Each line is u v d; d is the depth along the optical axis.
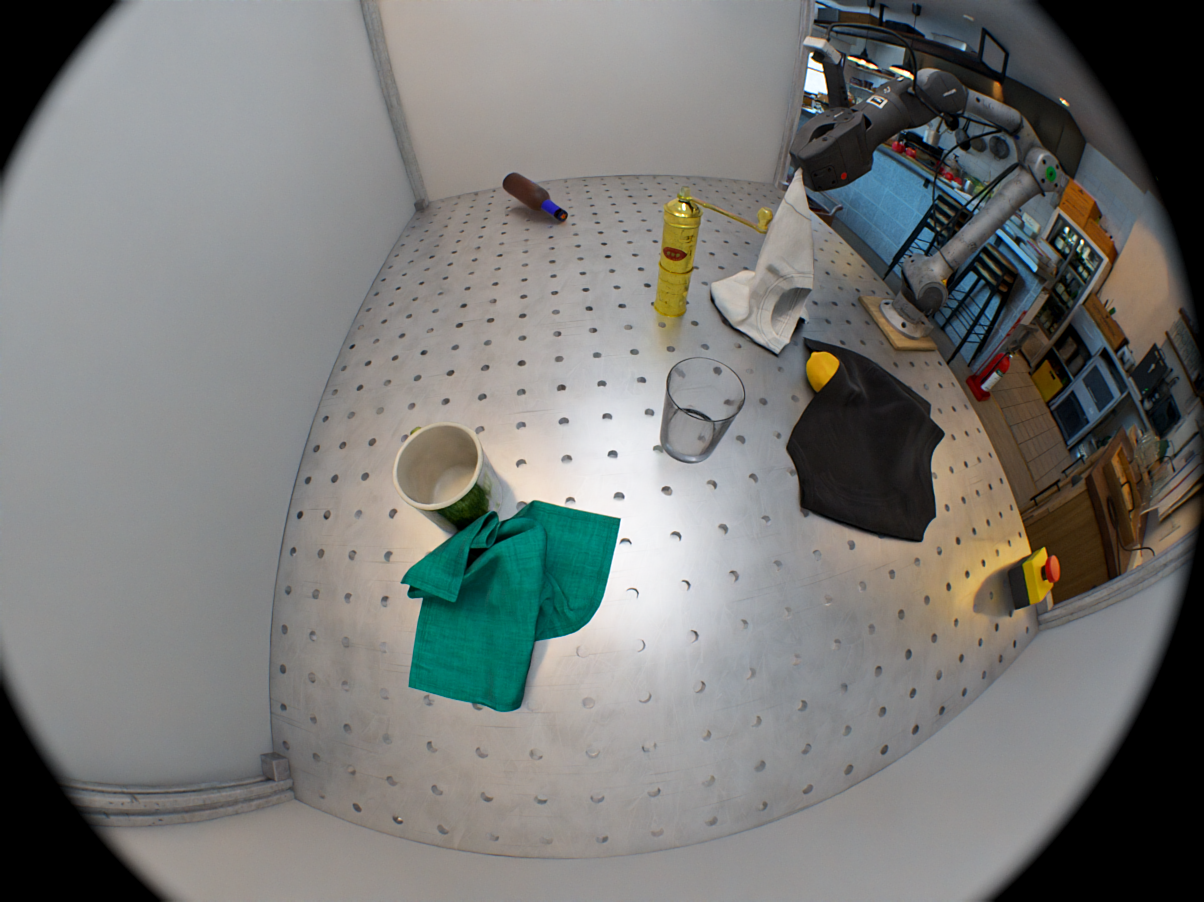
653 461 0.396
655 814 0.196
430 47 0.495
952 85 0.127
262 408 0.352
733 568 0.325
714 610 0.305
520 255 0.646
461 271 0.633
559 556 0.341
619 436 0.416
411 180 0.794
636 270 0.594
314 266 0.453
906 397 0.363
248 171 0.261
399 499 0.388
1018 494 1.021
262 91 0.219
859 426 0.396
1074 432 0.958
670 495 0.373
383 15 0.376
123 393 0.144
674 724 0.248
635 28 0.502
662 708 0.258
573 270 0.603
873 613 0.273
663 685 0.271
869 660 0.246
